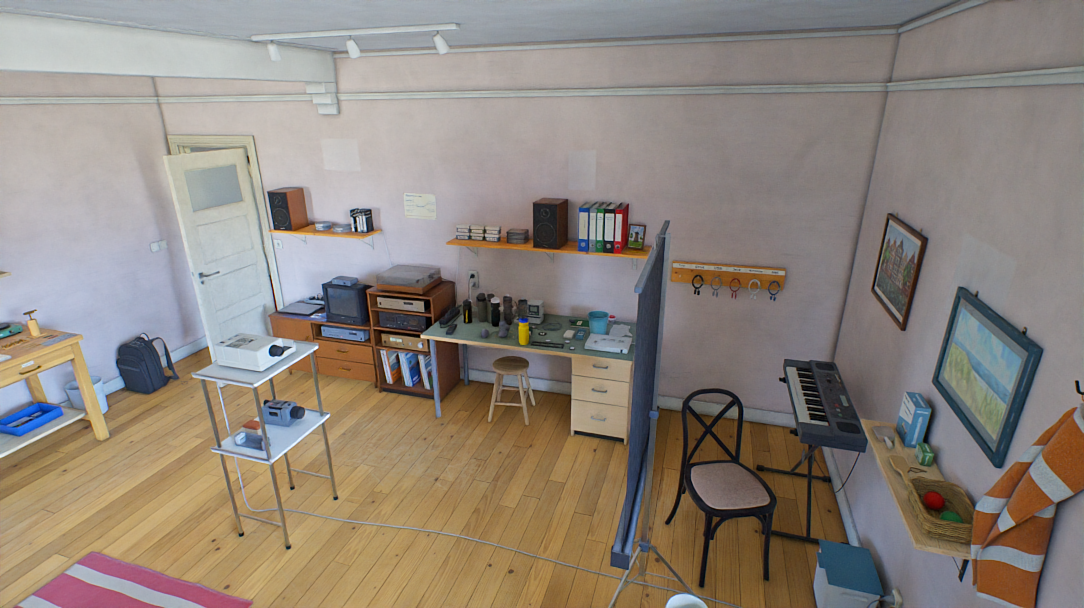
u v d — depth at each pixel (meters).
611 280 4.336
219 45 3.414
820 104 3.504
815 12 2.716
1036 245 1.696
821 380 3.303
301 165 4.861
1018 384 1.676
